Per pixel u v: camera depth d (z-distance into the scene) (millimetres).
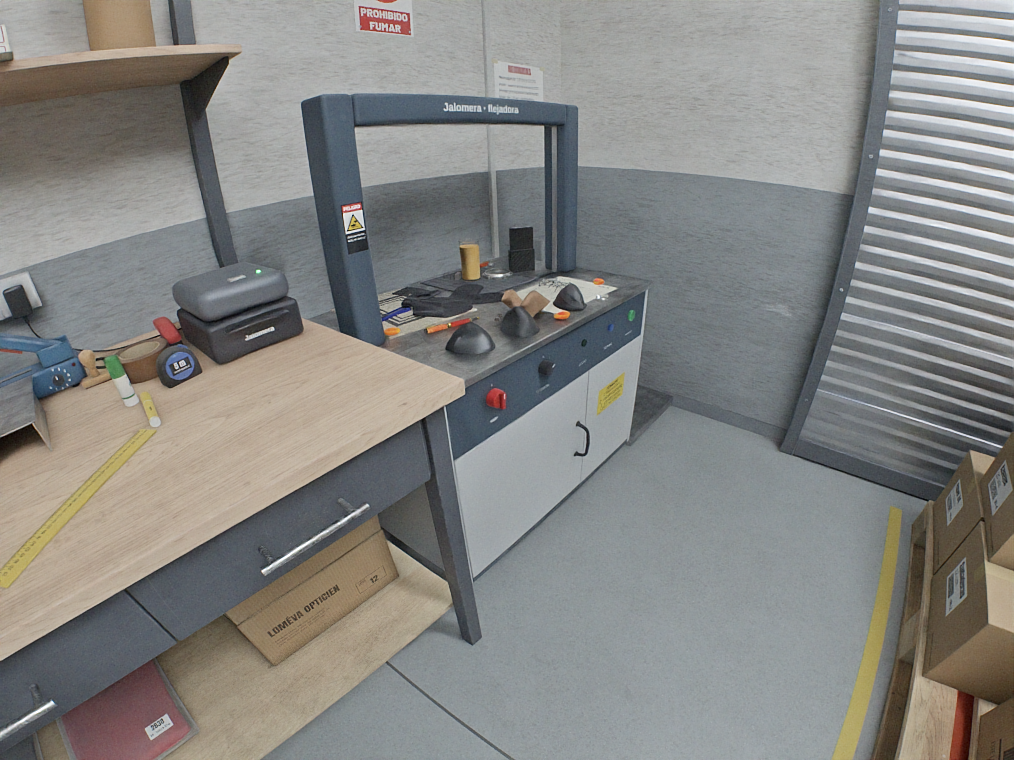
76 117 672
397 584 1110
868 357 1477
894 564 1264
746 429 2000
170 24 721
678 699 982
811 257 1512
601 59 1607
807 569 1303
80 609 344
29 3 501
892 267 1301
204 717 747
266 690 825
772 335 1745
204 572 478
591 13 1520
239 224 1056
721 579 1310
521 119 1122
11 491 458
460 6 1253
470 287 1406
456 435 961
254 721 757
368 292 972
